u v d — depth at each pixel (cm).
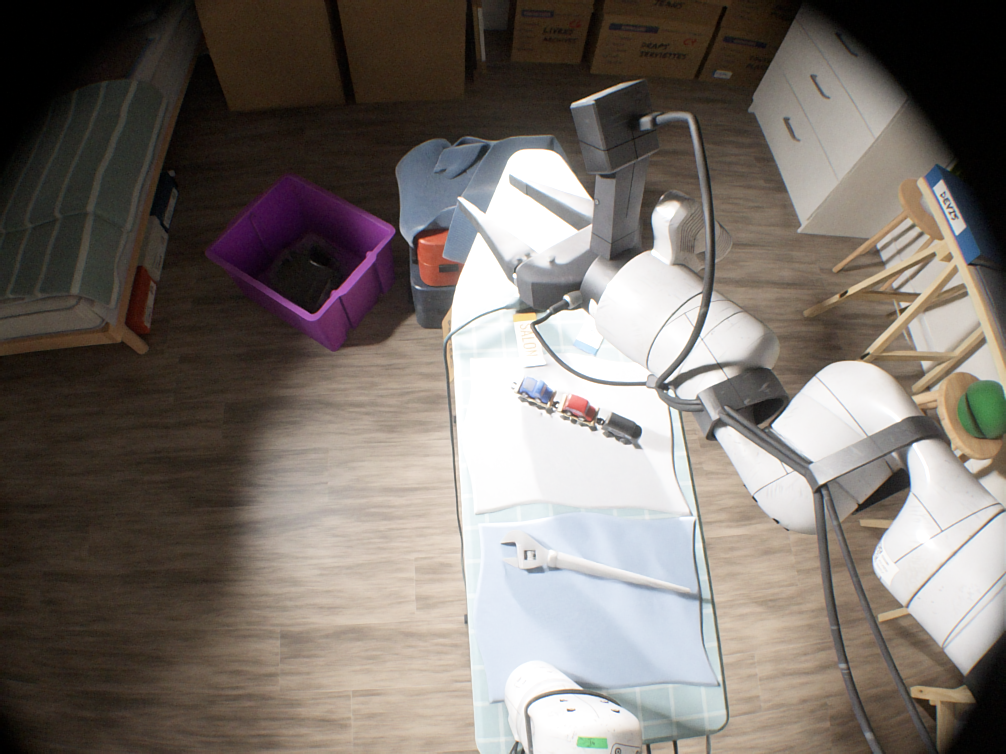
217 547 152.7
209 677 141.4
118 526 153.0
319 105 208.8
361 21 173.2
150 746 134.3
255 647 144.7
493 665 68.1
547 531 73.7
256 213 161.4
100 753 132.3
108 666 140.3
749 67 216.1
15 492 154.1
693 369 29.7
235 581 150.0
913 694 145.0
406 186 138.5
